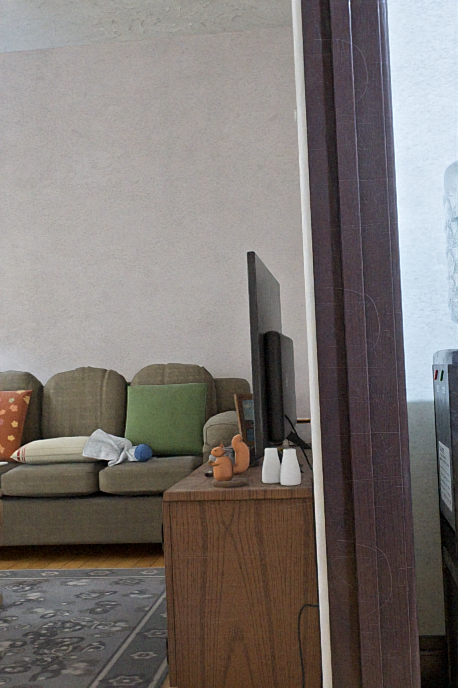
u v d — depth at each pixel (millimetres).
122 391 4619
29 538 4049
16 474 4045
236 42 4912
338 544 1701
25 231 5036
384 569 1689
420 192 2162
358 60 1720
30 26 4723
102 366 4960
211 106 4920
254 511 2213
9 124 5064
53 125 5031
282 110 4870
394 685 1682
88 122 5006
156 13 4624
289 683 2192
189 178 4925
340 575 1699
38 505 4048
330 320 1714
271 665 2198
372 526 1683
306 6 1735
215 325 4886
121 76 4989
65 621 3078
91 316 4976
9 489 4035
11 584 3669
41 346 5008
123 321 4952
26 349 5018
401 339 1703
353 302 1699
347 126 1708
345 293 1701
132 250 4956
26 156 5047
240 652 2209
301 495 2188
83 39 4937
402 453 1697
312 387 1722
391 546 1689
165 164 4945
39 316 5013
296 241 4842
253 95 4892
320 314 1717
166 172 4943
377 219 1708
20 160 5051
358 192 1703
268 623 2202
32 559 4196
